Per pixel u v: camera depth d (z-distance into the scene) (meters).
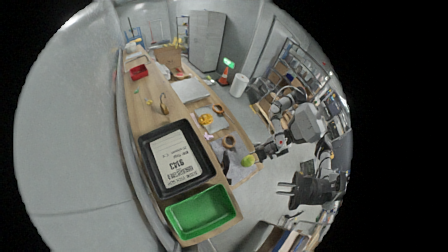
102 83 0.289
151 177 0.269
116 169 0.240
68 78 0.098
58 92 0.076
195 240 0.222
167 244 0.182
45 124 0.053
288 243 0.345
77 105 0.140
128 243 0.119
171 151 0.310
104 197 0.146
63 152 0.087
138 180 0.259
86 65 0.166
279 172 1.397
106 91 0.319
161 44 3.393
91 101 0.202
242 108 1.885
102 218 0.109
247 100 1.970
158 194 0.252
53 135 0.070
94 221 0.089
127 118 0.524
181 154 0.306
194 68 2.406
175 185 0.280
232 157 0.705
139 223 0.202
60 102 0.085
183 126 0.345
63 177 0.073
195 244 0.228
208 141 0.754
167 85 0.426
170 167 0.294
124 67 0.543
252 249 0.901
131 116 0.373
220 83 2.084
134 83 0.450
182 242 0.220
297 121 0.405
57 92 0.073
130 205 0.217
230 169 0.677
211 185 0.283
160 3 1.159
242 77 1.594
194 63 2.311
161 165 0.297
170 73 0.978
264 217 1.139
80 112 0.150
